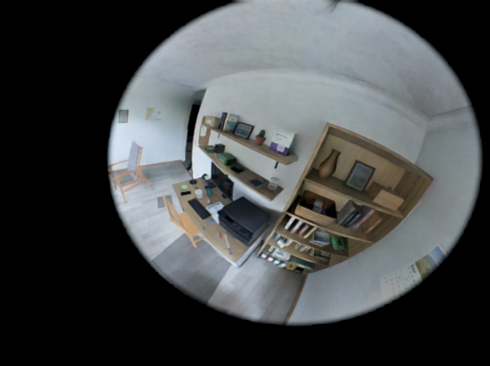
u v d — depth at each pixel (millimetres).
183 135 1872
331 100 660
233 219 668
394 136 544
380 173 597
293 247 761
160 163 1362
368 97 552
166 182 1149
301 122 765
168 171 1413
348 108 632
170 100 1041
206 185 1140
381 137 585
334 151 544
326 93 660
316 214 530
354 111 622
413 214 318
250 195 1076
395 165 546
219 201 1016
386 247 333
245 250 582
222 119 838
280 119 816
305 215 558
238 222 649
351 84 546
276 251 823
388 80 328
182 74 606
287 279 647
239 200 898
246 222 682
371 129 603
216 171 987
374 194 482
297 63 527
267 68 670
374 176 615
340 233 488
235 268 600
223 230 683
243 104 924
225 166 859
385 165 576
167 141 1441
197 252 534
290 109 775
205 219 682
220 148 938
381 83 392
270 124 853
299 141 795
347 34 153
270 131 863
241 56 468
